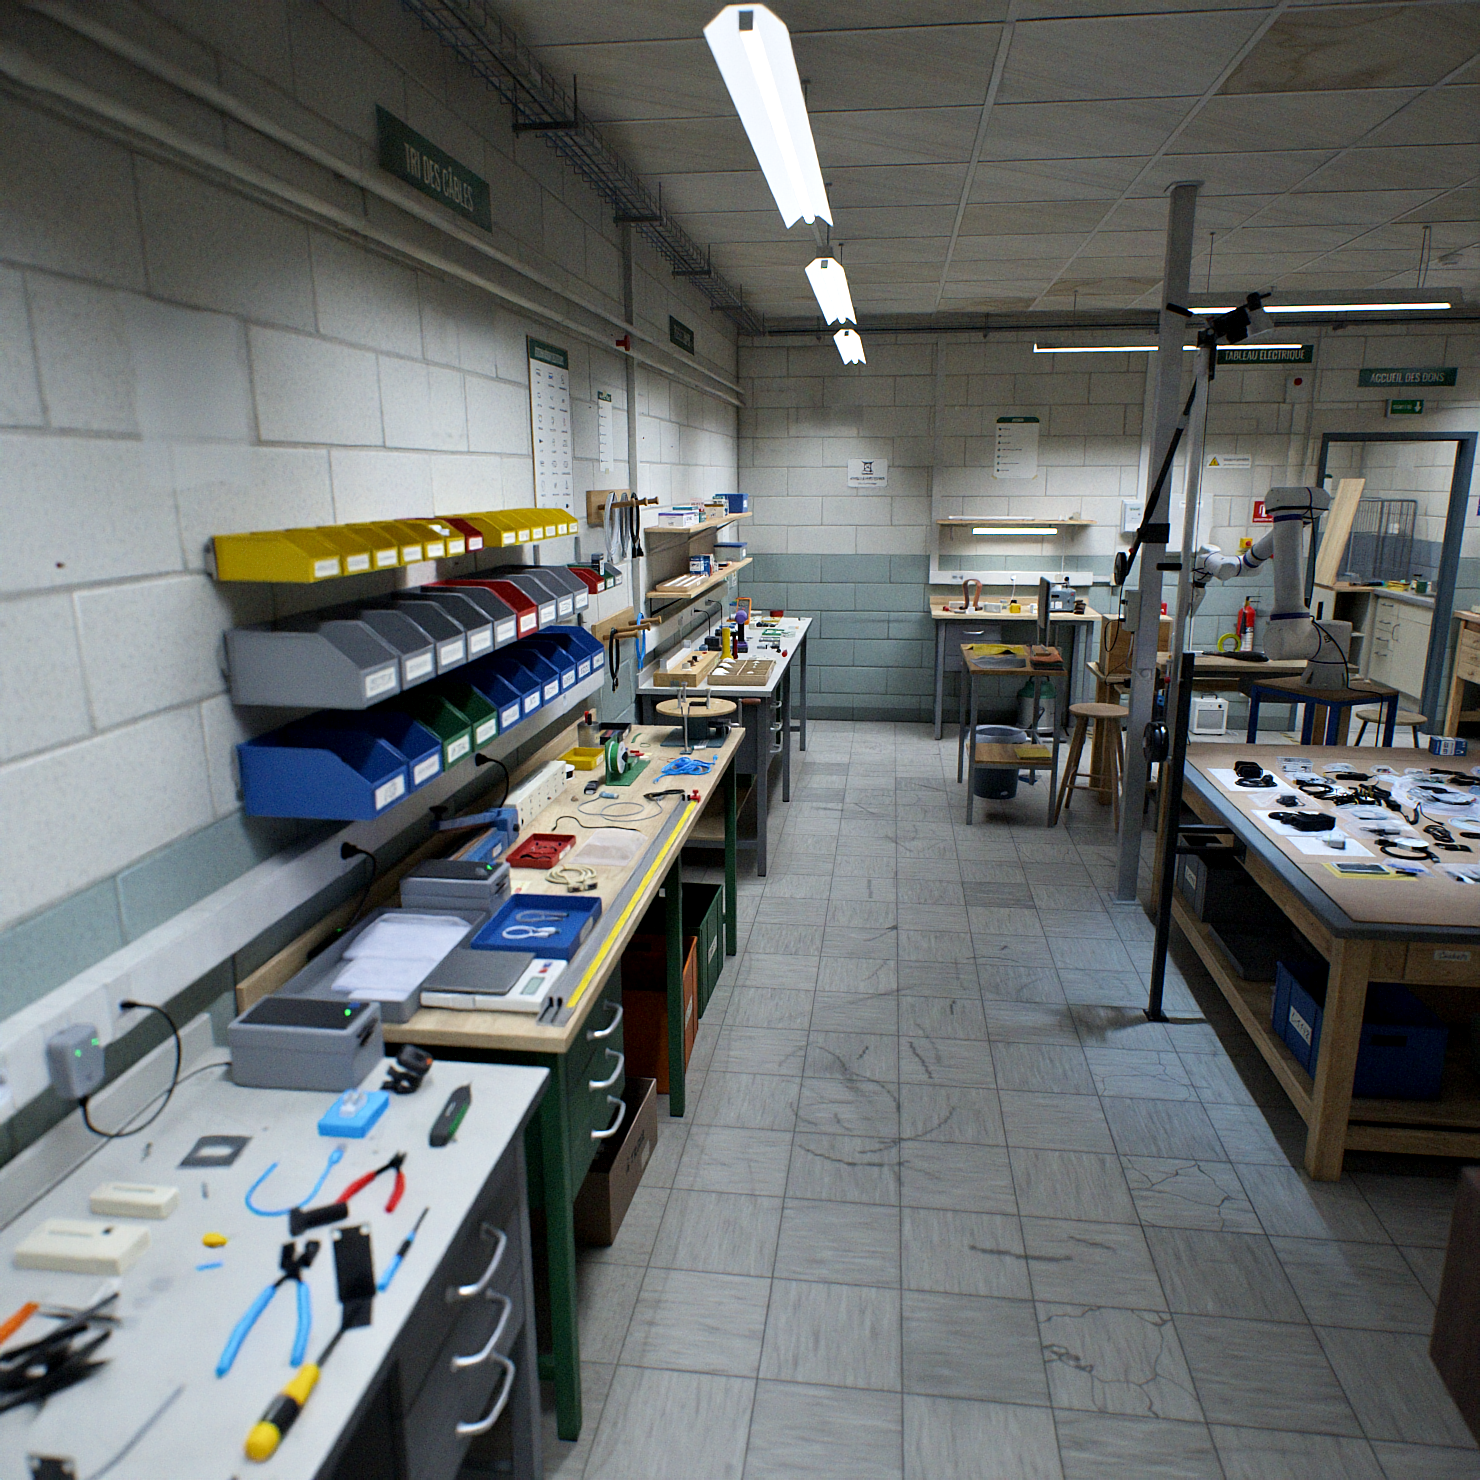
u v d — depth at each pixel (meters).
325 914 2.264
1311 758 4.333
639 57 2.898
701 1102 3.319
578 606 3.145
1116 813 5.794
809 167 2.795
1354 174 4.053
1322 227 4.924
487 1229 1.585
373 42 2.366
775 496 8.148
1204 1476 2.076
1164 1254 2.667
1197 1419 2.201
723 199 4.392
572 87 3.121
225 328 1.869
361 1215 1.433
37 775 1.483
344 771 1.897
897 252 5.446
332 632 1.996
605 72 3.005
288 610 2.090
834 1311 2.488
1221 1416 2.208
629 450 4.745
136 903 1.686
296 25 2.064
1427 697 7.949
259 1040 1.707
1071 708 5.885
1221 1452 2.126
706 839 5.176
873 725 8.313
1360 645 9.428
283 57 2.025
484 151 3.020
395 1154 1.545
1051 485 7.881
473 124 2.930
